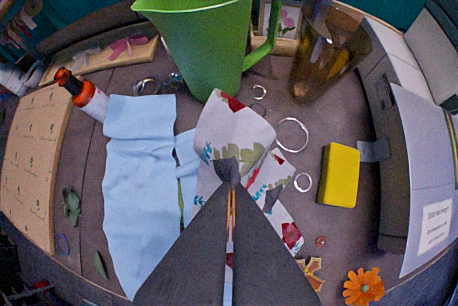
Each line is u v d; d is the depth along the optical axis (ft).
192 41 0.531
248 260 0.224
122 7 1.164
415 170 0.469
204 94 0.919
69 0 1.297
